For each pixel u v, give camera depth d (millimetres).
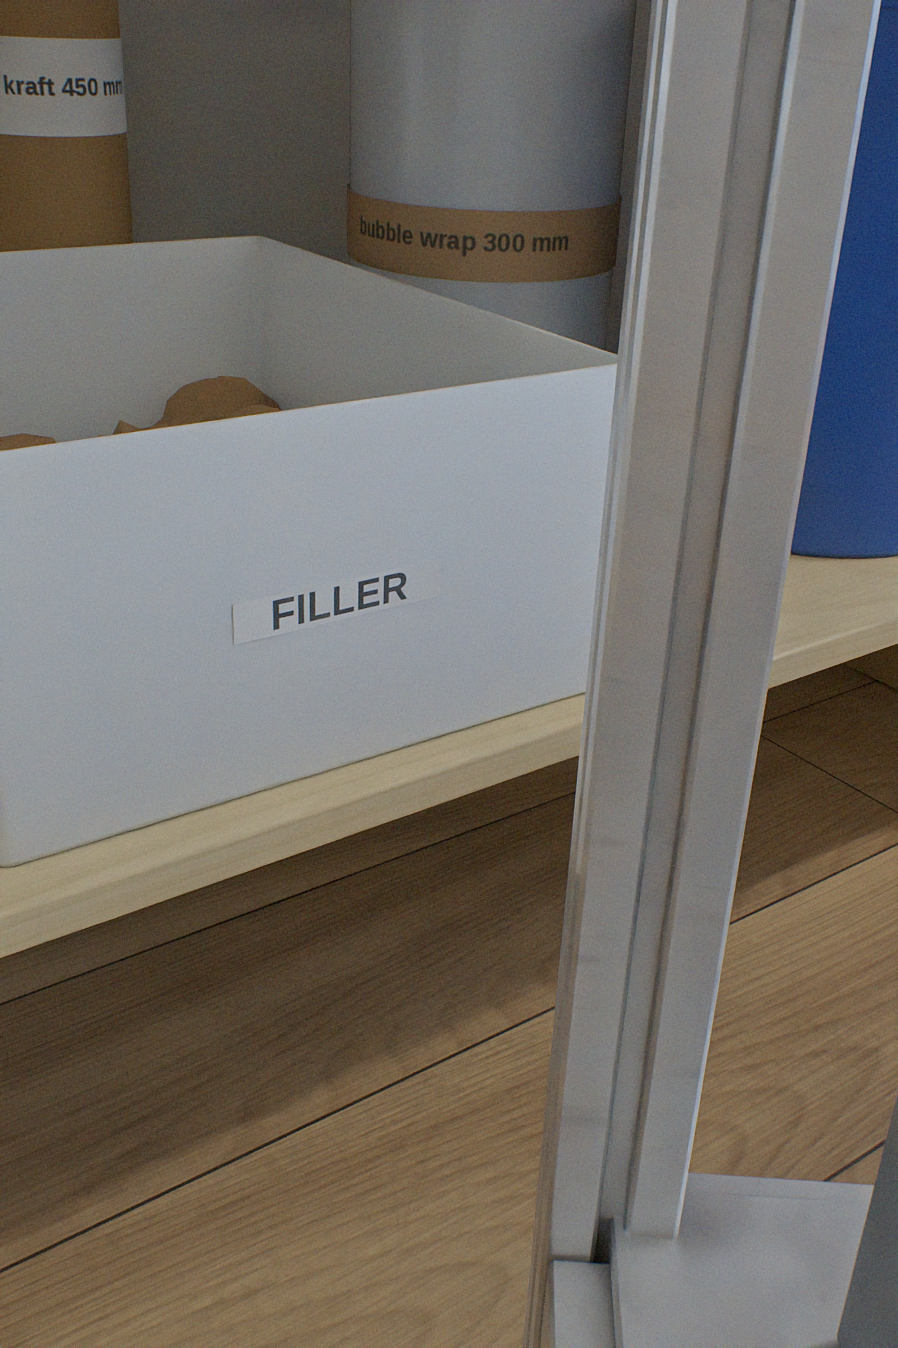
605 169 798
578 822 369
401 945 760
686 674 328
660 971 361
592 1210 400
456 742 566
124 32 937
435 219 780
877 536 764
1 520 420
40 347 736
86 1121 634
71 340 744
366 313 705
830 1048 699
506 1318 549
